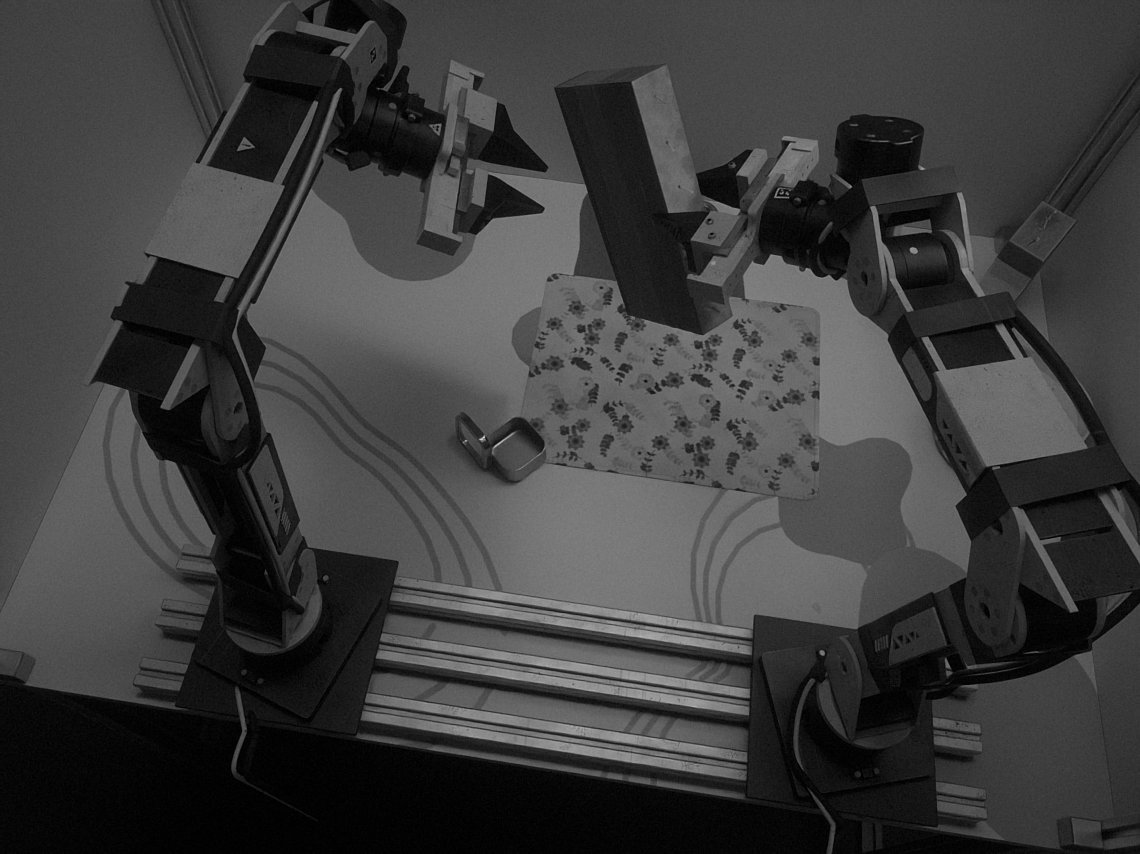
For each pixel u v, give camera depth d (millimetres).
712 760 919
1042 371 1101
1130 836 851
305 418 1122
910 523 1079
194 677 931
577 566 1040
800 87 1125
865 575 1046
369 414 1127
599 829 1718
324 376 1152
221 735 1577
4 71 882
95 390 1119
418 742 942
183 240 595
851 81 1107
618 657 991
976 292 634
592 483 1091
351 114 657
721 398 1152
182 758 1431
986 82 1081
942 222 672
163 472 1081
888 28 1039
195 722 1789
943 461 1120
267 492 719
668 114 773
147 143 1157
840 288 1245
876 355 1193
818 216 719
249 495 667
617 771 935
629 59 1126
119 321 576
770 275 1252
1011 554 540
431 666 950
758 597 1029
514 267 1245
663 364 1174
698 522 1071
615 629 975
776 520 1075
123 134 1100
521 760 937
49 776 1733
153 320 571
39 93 937
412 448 1107
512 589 1025
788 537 1065
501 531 1058
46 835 1684
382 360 1166
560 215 1292
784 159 796
